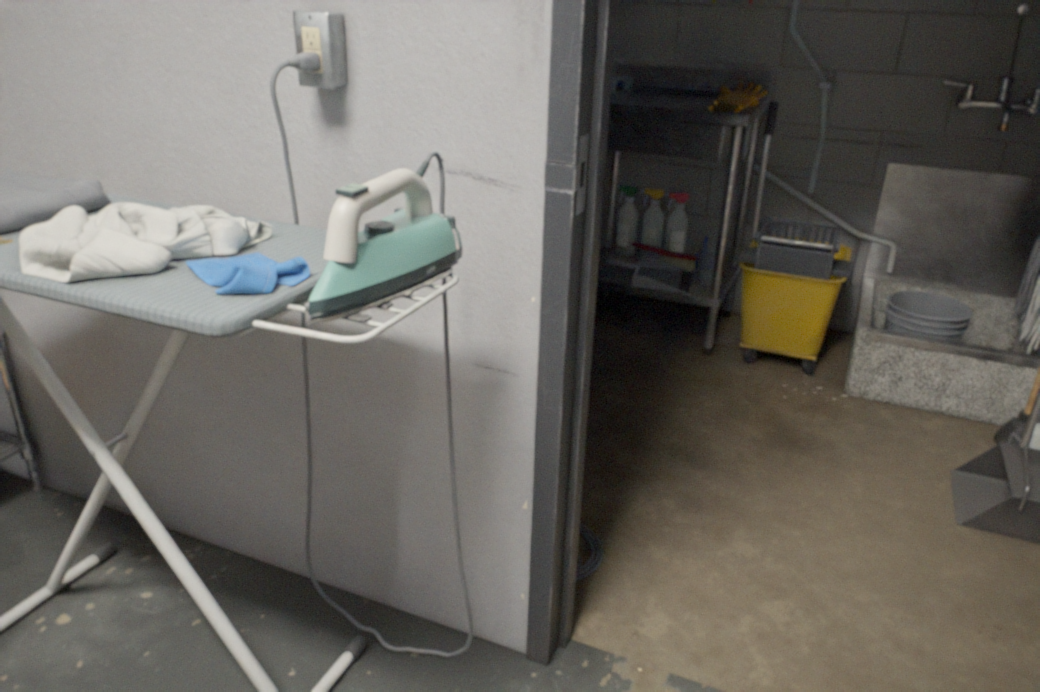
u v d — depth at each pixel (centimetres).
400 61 124.8
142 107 149.4
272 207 146.1
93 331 180.3
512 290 132.4
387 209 136.2
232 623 169.5
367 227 102.3
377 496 163.9
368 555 171.9
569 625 165.1
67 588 177.8
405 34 122.7
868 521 209.3
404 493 160.4
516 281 131.4
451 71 122.0
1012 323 297.1
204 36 137.8
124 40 145.1
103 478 149.2
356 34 126.1
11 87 161.2
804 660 164.9
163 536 138.4
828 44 290.6
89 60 150.3
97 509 155.5
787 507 213.9
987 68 274.3
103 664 158.5
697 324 330.3
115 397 186.3
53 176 166.2
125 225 105.7
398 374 149.2
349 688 154.8
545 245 125.5
